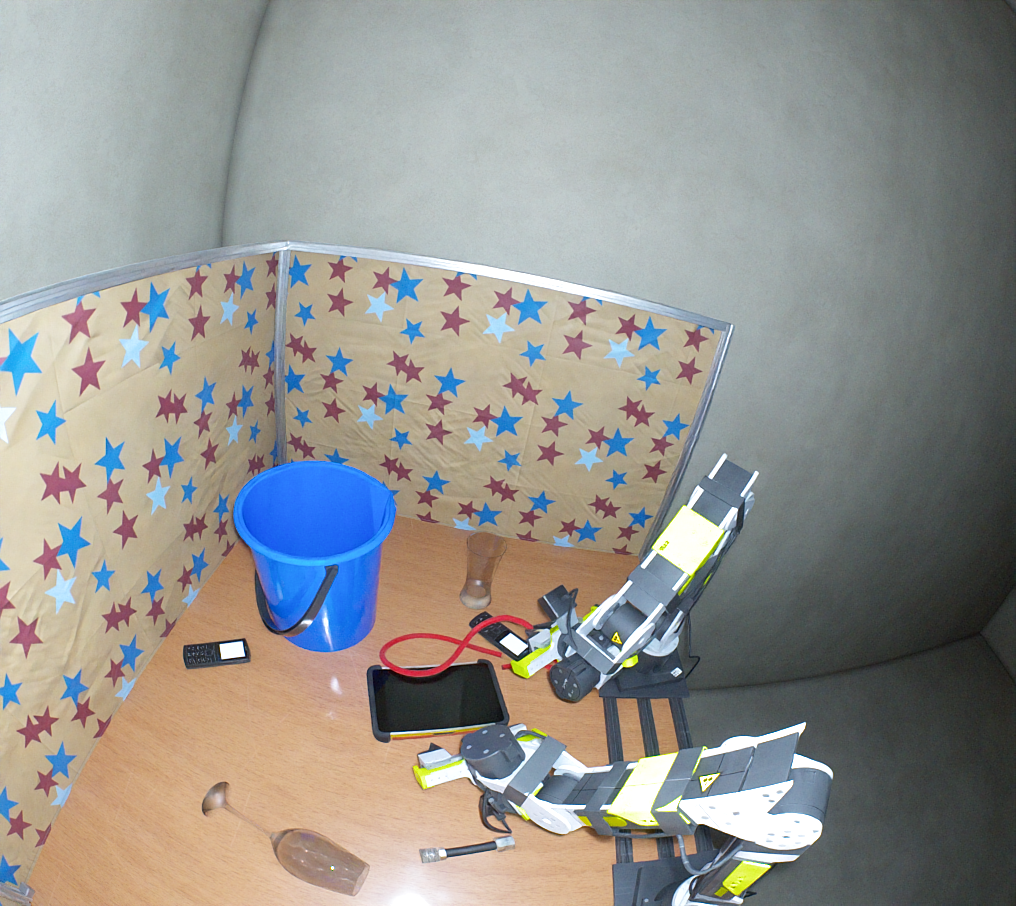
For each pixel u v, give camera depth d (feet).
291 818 1.224
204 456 2.305
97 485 1.376
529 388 3.115
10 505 0.842
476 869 1.201
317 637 2.134
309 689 1.951
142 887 0.505
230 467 2.641
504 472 3.382
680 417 3.139
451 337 3.003
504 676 2.350
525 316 2.923
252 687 1.830
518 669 1.909
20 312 0.801
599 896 1.083
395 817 1.393
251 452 2.923
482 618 2.707
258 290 2.607
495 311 2.920
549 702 2.211
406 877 1.101
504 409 3.184
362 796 1.456
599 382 3.071
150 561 1.782
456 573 3.120
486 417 3.215
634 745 1.958
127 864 0.568
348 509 2.639
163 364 1.794
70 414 1.181
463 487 3.453
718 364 2.905
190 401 2.090
